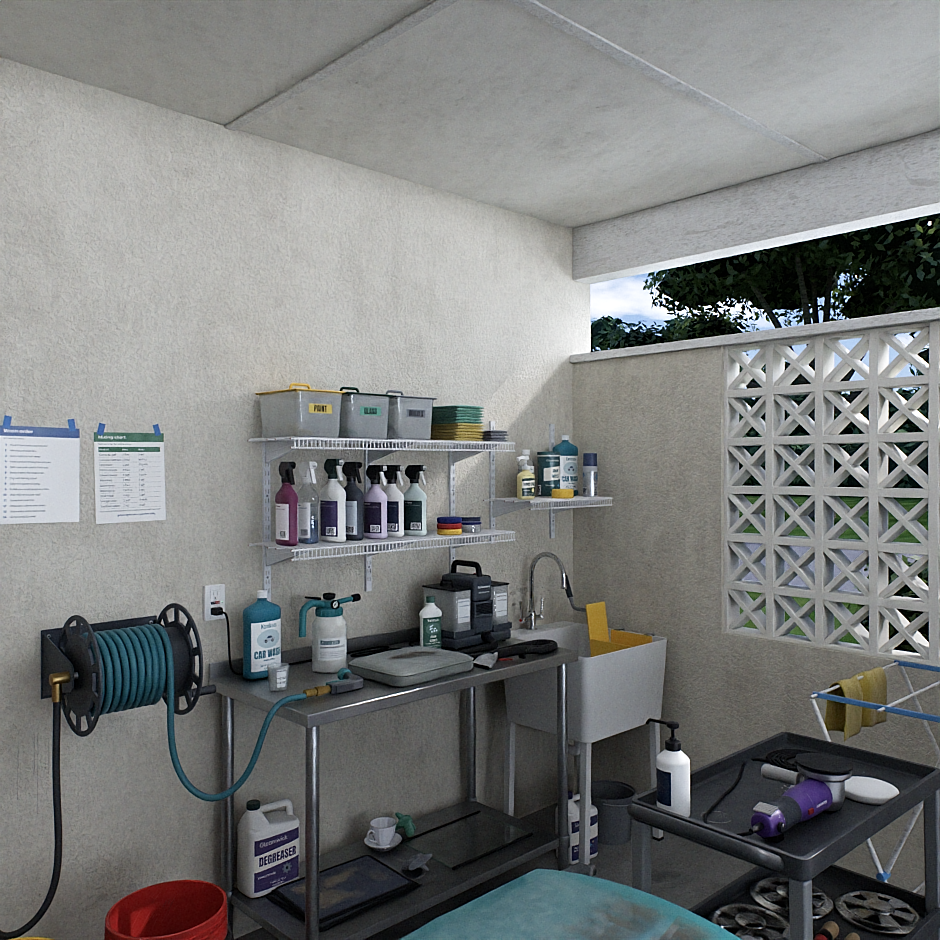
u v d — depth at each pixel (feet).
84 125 8.564
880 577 10.455
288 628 10.151
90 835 8.636
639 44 7.777
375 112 9.206
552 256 13.353
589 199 12.203
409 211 11.385
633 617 12.887
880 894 7.396
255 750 8.187
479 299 12.276
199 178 9.375
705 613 12.006
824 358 10.876
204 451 9.417
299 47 7.809
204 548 9.423
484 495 12.363
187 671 8.240
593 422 13.399
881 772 7.352
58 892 8.442
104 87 8.658
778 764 7.439
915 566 10.116
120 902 7.699
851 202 10.524
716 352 11.844
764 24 7.468
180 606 8.393
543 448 13.234
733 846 5.514
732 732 11.733
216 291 9.509
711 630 11.941
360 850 10.380
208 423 9.448
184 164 9.260
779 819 5.924
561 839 10.657
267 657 9.395
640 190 11.827
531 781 13.075
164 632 8.197
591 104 9.029
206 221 9.429
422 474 10.590
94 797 8.656
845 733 8.716
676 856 11.670
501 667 9.836
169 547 9.154
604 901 5.317
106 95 8.709
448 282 11.866
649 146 10.216
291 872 9.535
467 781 11.892
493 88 8.636
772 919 6.952
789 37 7.699
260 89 8.664
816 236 11.190
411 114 9.257
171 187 9.161
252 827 9.283
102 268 8.675
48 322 8.331
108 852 8.758
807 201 10.915
